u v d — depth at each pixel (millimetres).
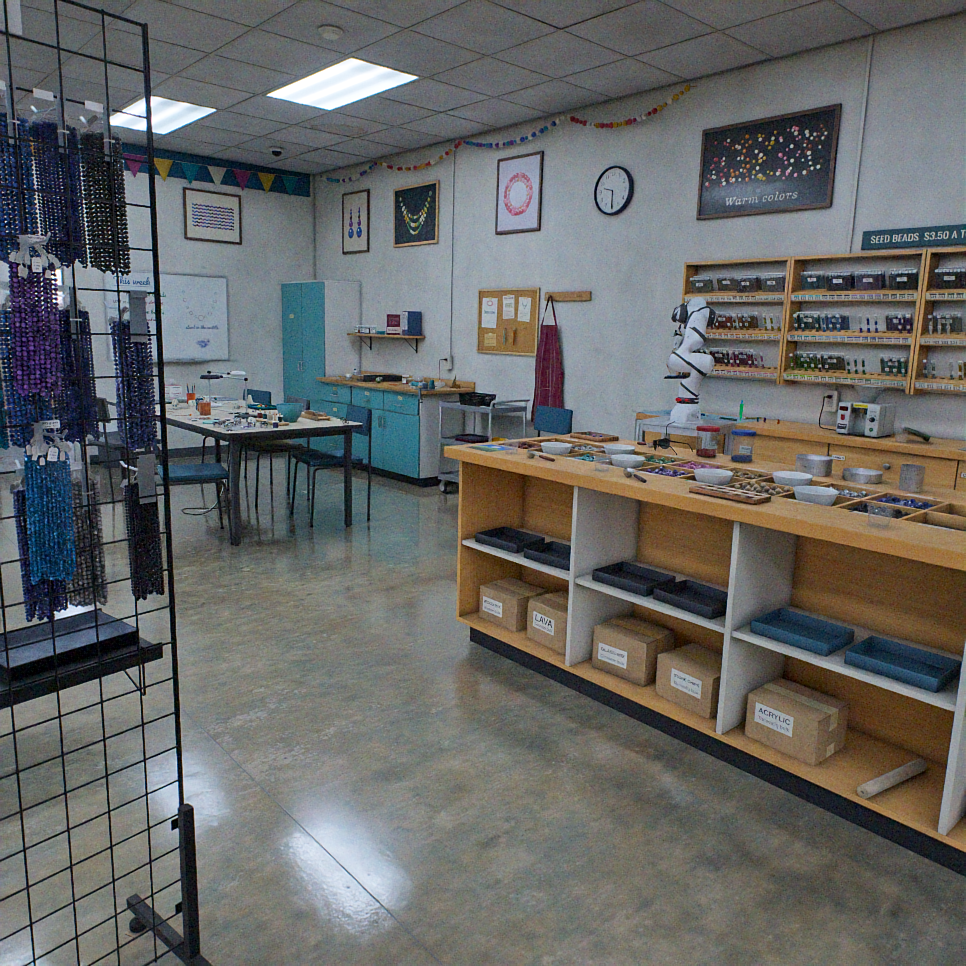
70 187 1332
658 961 1794
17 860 2069
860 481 2838
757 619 2529
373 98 5731
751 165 4865
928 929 1914
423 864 2096
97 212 1368
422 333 7547
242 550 4937
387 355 8020
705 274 5180
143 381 1479
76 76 5413
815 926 1914
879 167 4326
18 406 1316
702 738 2696
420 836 2211
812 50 4533
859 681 2612
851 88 4394
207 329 8188
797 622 2586
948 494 2672
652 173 5427
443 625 3784
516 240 6476
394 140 7024
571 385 6183
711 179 5078
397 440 7134
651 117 5388
